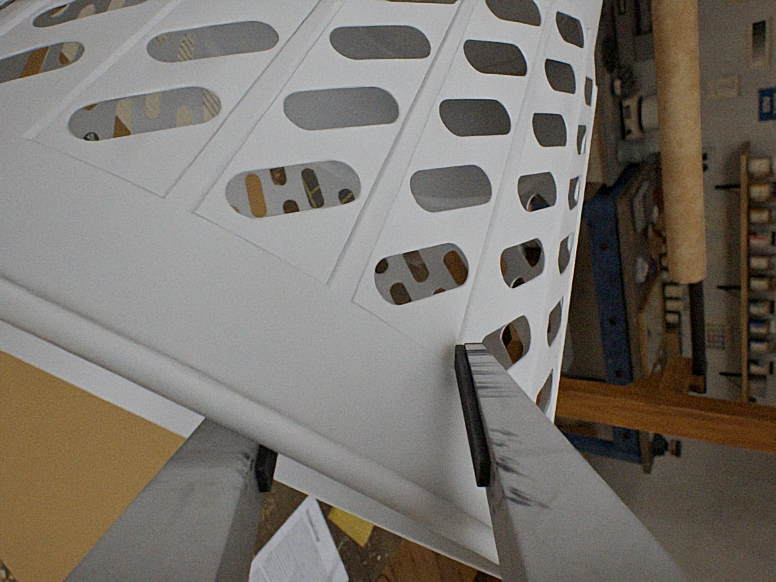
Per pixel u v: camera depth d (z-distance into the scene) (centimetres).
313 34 13.2
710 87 261.6
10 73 22.0
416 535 27.7
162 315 9.3
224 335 9.6
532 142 16.6
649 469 299.0
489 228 14.2
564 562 7.0
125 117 63.3
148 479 67.2
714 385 330.8
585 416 114.6
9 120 10.8
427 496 9.8
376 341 11.0
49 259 9.3
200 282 9.8
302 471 33.1
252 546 8.8
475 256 13.6
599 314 276.2
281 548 85.0
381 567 106.1
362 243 11.5
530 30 17.8
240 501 8.2
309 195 86.9
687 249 99.9
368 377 10.7
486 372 10.8
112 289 9.3
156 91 11.6
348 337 10.7
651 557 7.0
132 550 7.3
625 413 108.8
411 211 12.6
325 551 93.1
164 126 31.9
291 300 10.3
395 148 12.8
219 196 10.7
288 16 13.4
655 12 86.6
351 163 12.2
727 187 277.0
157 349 9.1
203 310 9.6
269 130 11.7
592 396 111.3
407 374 11.2
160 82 11.7
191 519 7.8
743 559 301.4
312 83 12.7
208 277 9.9
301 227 11.1
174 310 9.4
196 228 10.2
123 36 12.2
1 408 54.5
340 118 39.2
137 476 66.0
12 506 55.5
